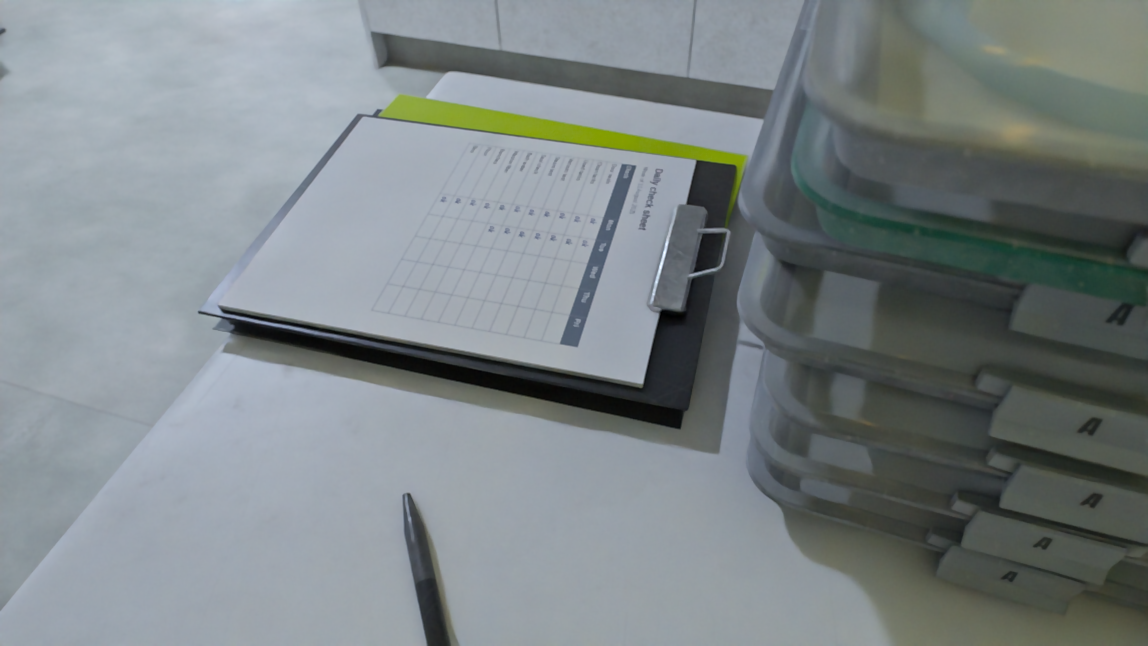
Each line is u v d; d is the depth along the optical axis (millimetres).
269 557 375
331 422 428
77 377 1587
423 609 347
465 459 410
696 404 432
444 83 672
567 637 346
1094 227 228
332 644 346
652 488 396
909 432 299
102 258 1835
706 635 345
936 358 295
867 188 243
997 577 339
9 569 1304
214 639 348
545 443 416
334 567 371
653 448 412
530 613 353
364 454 414
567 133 589
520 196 527
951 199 238
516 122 601
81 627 353
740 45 1981
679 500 391
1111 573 355
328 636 348
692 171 542
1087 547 298
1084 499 275
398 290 467
